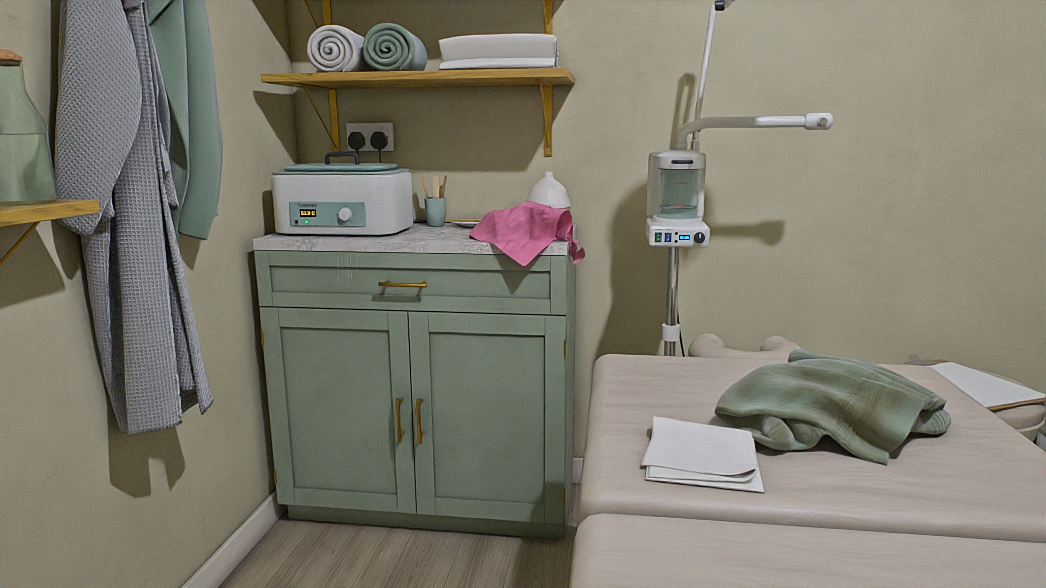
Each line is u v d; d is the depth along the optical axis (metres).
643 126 2.054
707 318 2.156
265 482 2.063
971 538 0.828
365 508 2.017
